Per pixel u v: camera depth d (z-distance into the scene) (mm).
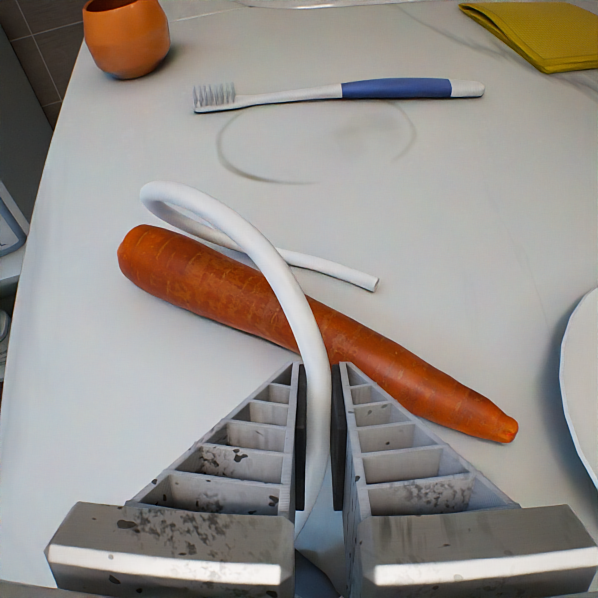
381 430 90
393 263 205
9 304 1233
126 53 290
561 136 254
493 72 298
